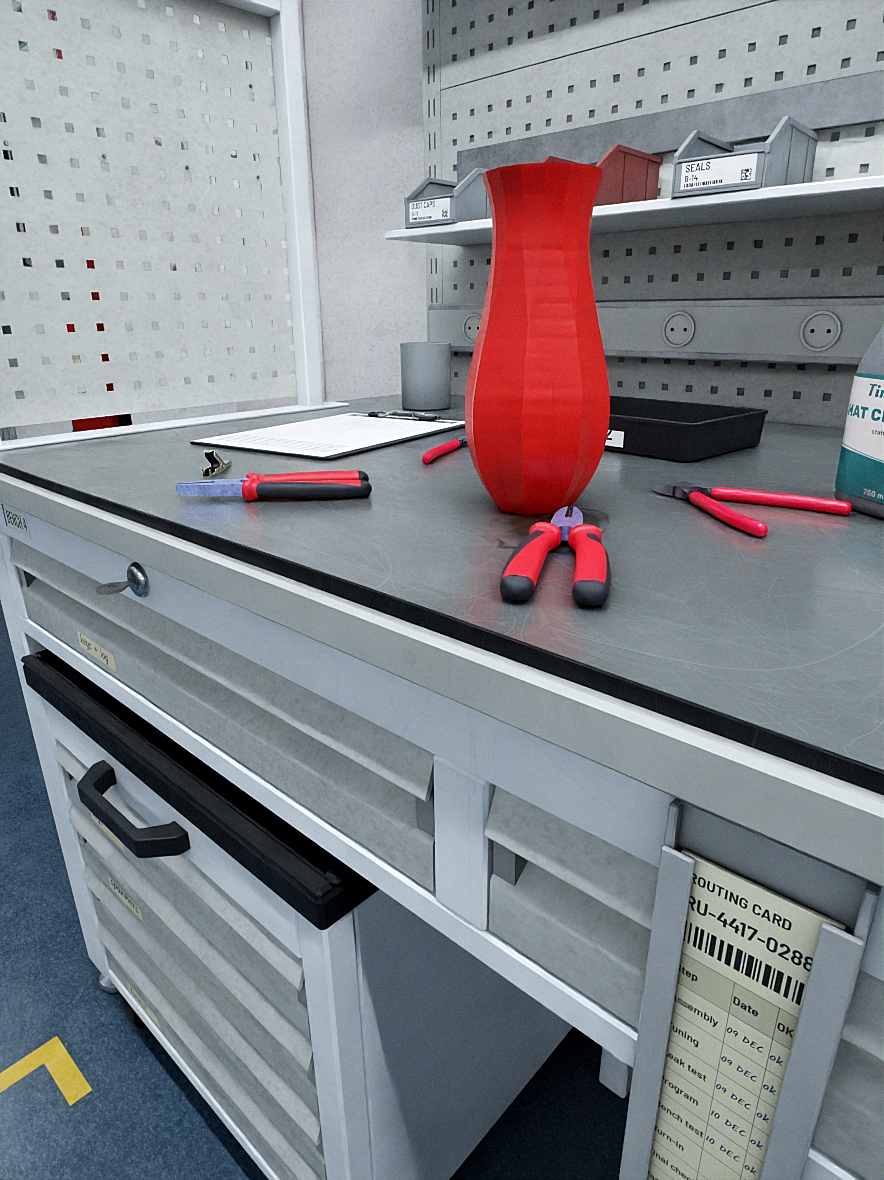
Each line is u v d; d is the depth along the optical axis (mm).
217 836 606
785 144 782
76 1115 952
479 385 508
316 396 1182
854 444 535
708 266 997
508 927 405
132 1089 985
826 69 846
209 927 697
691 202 816
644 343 1039
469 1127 791
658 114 975
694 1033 316
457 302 1302
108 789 799
